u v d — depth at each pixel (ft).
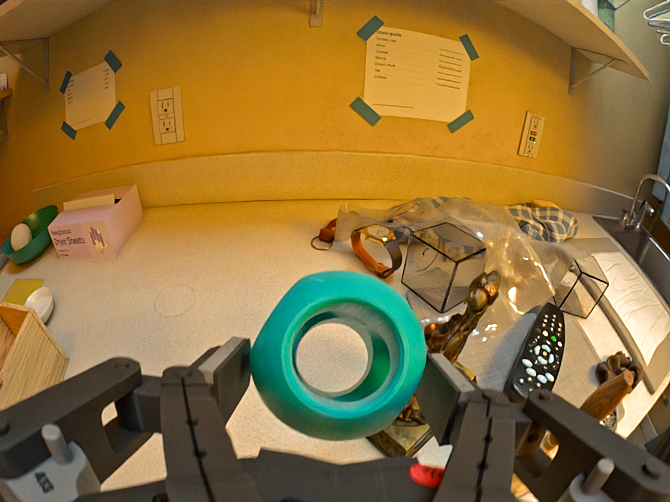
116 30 1.018
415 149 1.861
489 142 1.862
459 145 1.865
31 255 1.104
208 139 1.651
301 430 0.288
